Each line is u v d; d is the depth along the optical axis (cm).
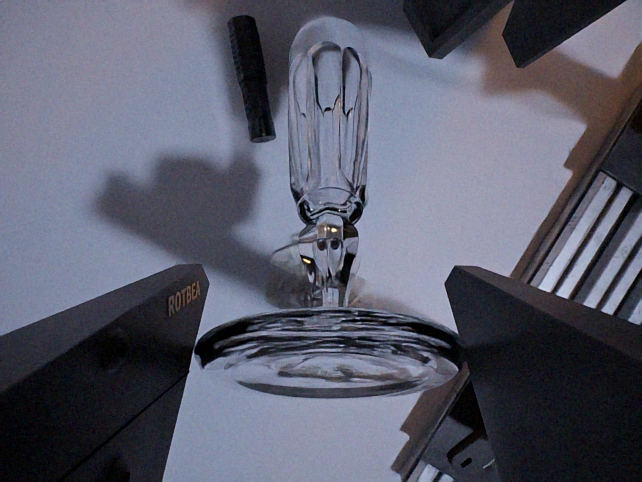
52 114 41.2
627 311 40.8
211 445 43.5
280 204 42.5
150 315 6.3
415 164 42.8
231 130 41.9
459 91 42.5
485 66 42.5
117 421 5.3
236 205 42.3
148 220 42.1
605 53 42.9
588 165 43.4
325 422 43.8
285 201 42.5
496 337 7.3
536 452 6.0
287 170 42.3
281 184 42.4
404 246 43.2
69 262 42.0
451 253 43.4
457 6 5.7
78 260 42.0
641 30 42.9
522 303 6.4
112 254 42.1
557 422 5.5
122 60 41.2
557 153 43.2
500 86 42.7
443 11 5.9
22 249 41.7
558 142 43.2
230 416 43.4
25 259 41.8
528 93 42.8
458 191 43.1
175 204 42.1
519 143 43.0
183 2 41.1
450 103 42.6
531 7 8.2
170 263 42.4
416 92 42.4
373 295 42.4
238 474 43.7
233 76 41.6
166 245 42.2
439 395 44.1
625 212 42.2
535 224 43.5
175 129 41.7
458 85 42.5
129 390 5.6
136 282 7.3
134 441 5.8
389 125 42.5
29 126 41.2
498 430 7.2
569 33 7.9
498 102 42.8
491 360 7.5
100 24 40.9
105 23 40.9
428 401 44.1
